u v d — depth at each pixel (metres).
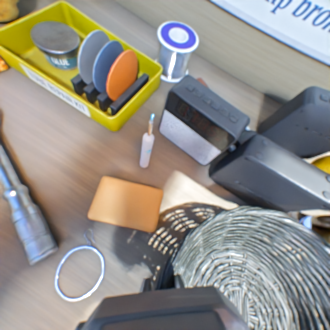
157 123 0.323
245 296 0.241
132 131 0.308
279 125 0.297
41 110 0.293
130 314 0.121
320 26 0.281
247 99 0.386
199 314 0.118
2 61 0.298
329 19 0.273
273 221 0.228
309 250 0.232
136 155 0.293
